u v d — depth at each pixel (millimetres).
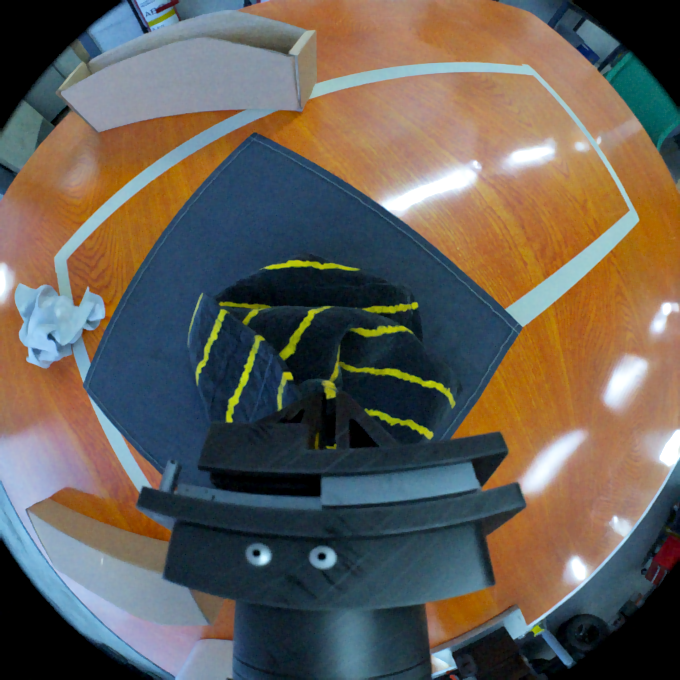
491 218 230
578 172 243
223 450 68
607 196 246
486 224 229
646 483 244
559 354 231
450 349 221
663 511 1097
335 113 224
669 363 251
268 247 216
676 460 260
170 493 55
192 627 194
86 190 205
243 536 52
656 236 257
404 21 238
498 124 236
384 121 227
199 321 176
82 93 118
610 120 264
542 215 234
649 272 250
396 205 224
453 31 243
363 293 199
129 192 209
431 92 232
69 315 175
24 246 194
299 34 151
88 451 198
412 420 192
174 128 214
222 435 72
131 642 172
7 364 187
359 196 221
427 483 62
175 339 209
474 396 221
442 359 220
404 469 64
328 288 193
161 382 207
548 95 248
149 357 207
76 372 201
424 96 231
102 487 198
